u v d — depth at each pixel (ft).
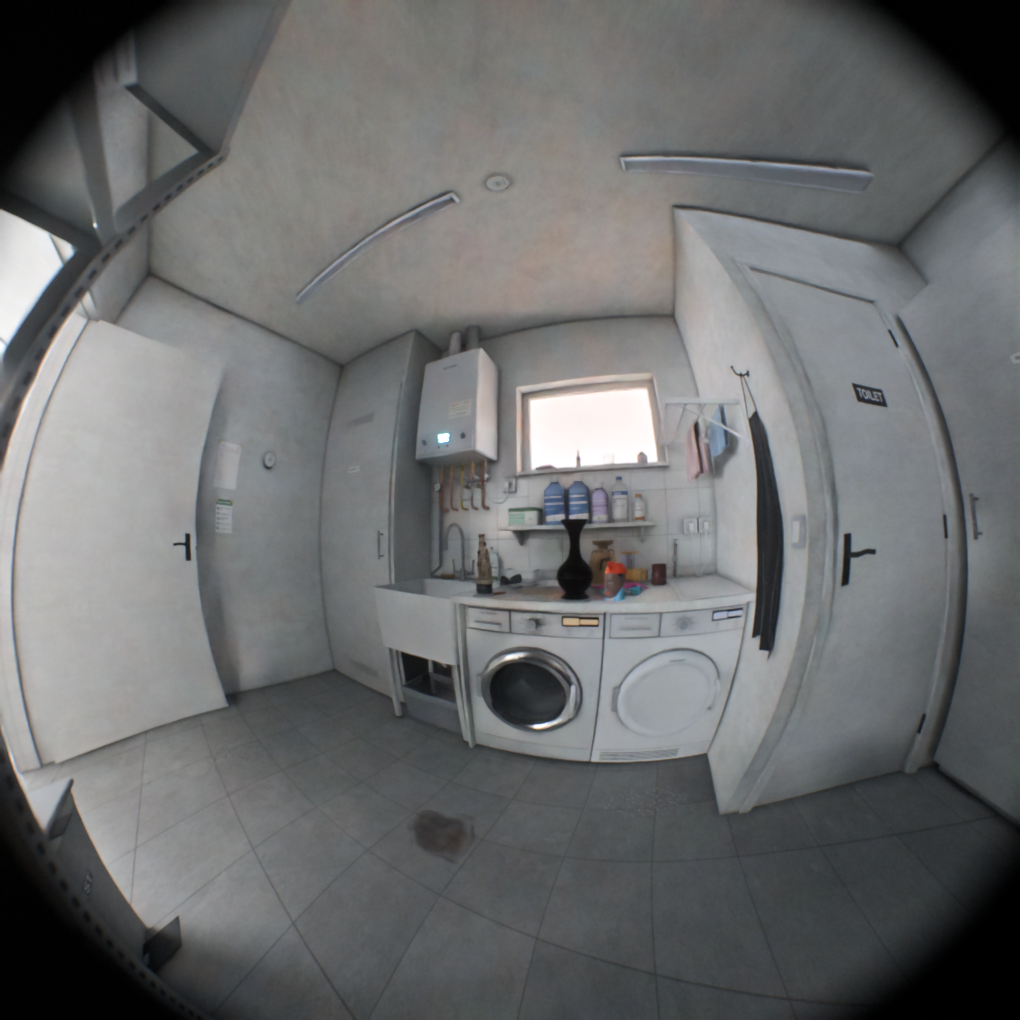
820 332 1.427
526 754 3.694
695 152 0.950
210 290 1.820
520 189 2.288
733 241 1.780
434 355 6.916
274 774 1.497
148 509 1.554
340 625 5.990
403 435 5.958
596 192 2.219
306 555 6.049
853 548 1.308
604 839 1.479
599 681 3.507
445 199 2.257
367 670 5.604
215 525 3.460
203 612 2.748
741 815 1.065
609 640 3.534
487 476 6.260
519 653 3.776
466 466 6.601
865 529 1.238
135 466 1.274
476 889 0.798
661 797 2.038
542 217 2.954
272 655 4.357
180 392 1.955
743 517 3.343
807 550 1.587
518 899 0.706
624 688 3.254
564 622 3.740
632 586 3.965
